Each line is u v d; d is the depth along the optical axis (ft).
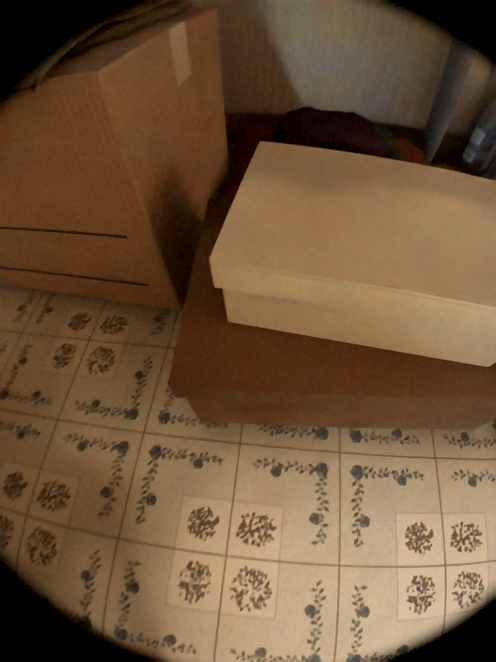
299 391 0.810
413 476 1.080
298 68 1.885
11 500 0.993
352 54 1.771
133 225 1.022
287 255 0.688
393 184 0.847
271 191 0.813
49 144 0.784
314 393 0.818
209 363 0.847
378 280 0.654
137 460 1.098
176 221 1.227
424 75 1.809
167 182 1.086
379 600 0.872
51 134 0.756
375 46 1.707
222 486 1.060
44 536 0.940
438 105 1.773
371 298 0.681
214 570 0.921
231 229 0.731
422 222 0.761
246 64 1.888
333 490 1.058
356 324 0.801
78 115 0.706
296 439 1.150
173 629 0.820
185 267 1.409
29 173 0.877
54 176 0.881
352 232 0.732
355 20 1.585
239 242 0.708
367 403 0.873
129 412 1.192
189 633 0.816
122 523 0.984
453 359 0.850
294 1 1.526
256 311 0.841
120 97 0.714
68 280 1.375
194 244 1.483
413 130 2.128
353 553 0.951
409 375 0.836
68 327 1.393
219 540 0.969
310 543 0.968
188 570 0.918
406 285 0.648
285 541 0.971
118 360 1.310
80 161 0.827
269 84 1.991
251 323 0.899
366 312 0.750
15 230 1.122
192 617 0.843
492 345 0.756
